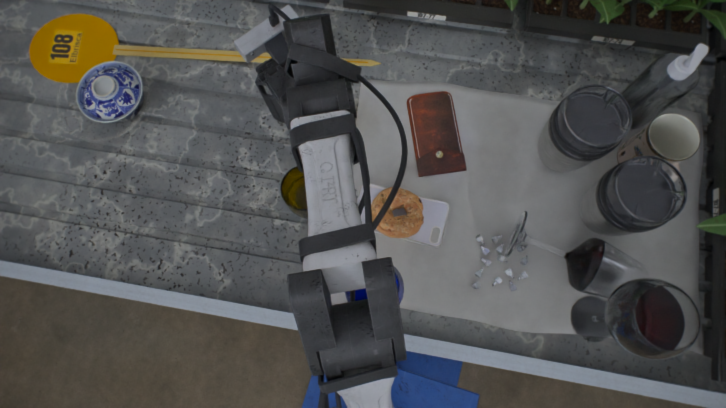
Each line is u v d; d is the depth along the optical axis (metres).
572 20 0.875
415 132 0.893
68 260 0.859
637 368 0.790
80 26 0.967
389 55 0.936
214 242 0.866
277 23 0.642
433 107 0.902
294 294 0.405
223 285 0.841
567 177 0.868
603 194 0.719
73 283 0.824
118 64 0.881
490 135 0.891
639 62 0.917
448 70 0.925
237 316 0.803
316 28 0.552
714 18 0.786
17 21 0.977
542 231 0.846
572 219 0.850
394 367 0.459
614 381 0.763
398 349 0.446
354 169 0.883
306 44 0.558
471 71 0.923
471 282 0.829
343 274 0.433
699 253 0.830
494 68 0.930
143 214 0.875
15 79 0.946
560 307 0.815
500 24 0.884
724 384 0.781
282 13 0.613
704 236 0.837
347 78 0.594
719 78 0.845
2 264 0.835
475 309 0.819
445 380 1.569
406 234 0.818
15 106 0.933
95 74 0.870
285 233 0.859
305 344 0.431
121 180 0.891
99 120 0.854
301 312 0.412
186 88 0.939
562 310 0.814
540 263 0.834
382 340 0.444
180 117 0.918
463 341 0.807
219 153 0.898
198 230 0.865
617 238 0.840
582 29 0.870
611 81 0.917
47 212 0.888
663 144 0.848
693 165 0.867
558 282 0.825
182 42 0.955
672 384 0.760
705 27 0.864
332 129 0.496
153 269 0.851
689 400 0.753
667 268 0.826
